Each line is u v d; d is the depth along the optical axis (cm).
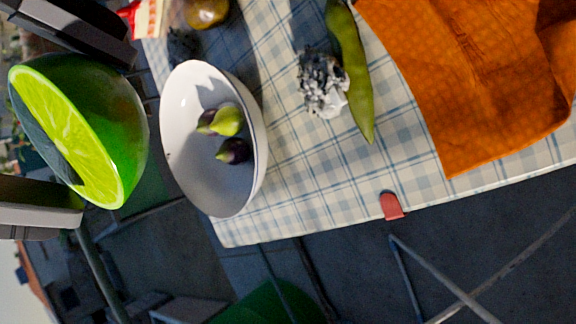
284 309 154.7
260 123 40.3
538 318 86.2
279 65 41.4
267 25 40.6
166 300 319.1
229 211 48.6
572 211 63.5
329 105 33.5
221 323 144.1
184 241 252.0
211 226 212.4
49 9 5.3
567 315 78.2
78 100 5.7
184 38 49.8
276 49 40.9
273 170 47.9
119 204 8.0
